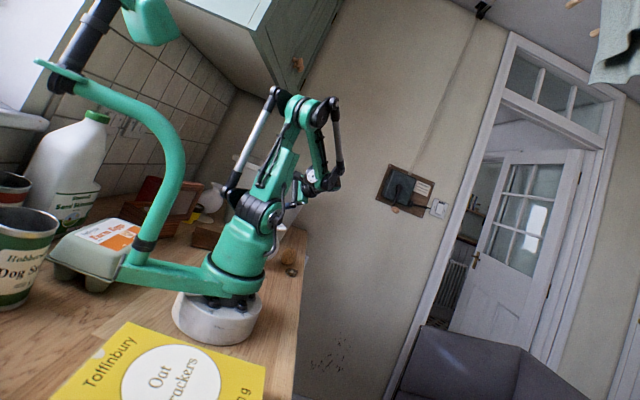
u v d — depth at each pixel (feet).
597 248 5.193
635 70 2.001
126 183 2.670
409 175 4.631
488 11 5.245
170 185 1.282
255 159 4.236
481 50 5.361
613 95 5.665
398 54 5.097
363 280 4.499
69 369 0.879
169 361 0.968
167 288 1.271
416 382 3.749
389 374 4.356
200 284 1.350
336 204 4.597
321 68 4.857
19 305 1.005
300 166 4.594
